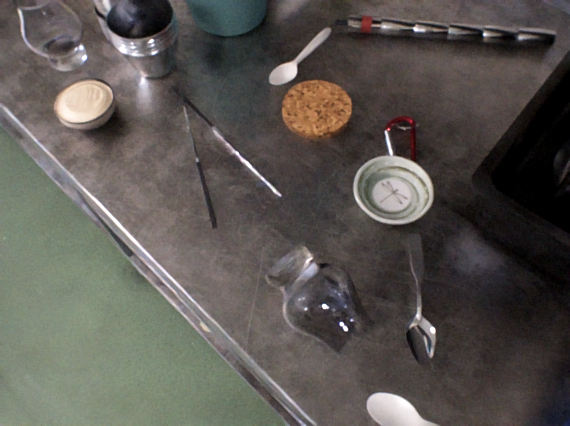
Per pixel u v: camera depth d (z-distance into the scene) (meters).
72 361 1.412
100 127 0.653
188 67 0.703
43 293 1.515
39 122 0.659
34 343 1.440
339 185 0.601
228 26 0.711
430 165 0.612
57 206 1.666
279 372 0.495
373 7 0.757
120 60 0.713
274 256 0.557
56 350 1.428
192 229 0.576
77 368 1.402
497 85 0.674
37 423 1.333
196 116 0.659
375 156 0.621
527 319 0.516
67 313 1.482
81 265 1.558
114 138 0.643
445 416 0.471
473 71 0.688
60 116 0.621
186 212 0.587
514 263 0.546
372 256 0.554
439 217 0.577
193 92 0.680
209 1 0.655
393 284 0.537
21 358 1.419
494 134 0.634
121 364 1.405
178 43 0.727
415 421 0.462
